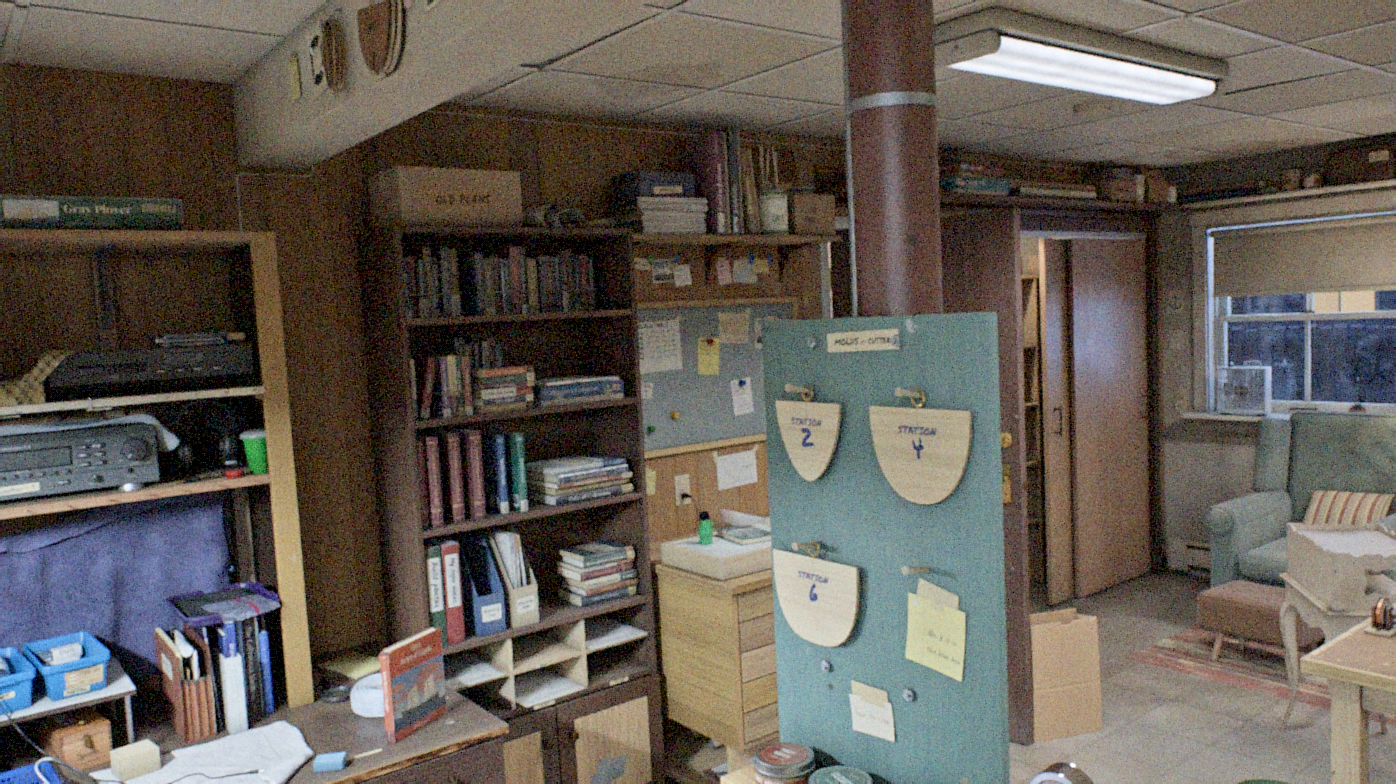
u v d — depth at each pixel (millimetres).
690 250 3792
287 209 2893
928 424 971
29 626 2426
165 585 2607
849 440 1070
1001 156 4958
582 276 3311
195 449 2622
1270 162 5424
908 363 996
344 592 3027
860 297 1065
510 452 3091
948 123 3989
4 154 2478
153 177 2680
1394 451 4817
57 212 2257
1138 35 2773
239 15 2208
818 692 1143
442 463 2982
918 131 1022
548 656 3158
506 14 1551
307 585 2959
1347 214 5156
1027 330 5814
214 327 2776
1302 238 5353
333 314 2982
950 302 3842
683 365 3773
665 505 3756
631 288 3251
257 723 2469
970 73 3122
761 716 3153
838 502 1091
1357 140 5059
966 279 3783
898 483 1007
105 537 2524
